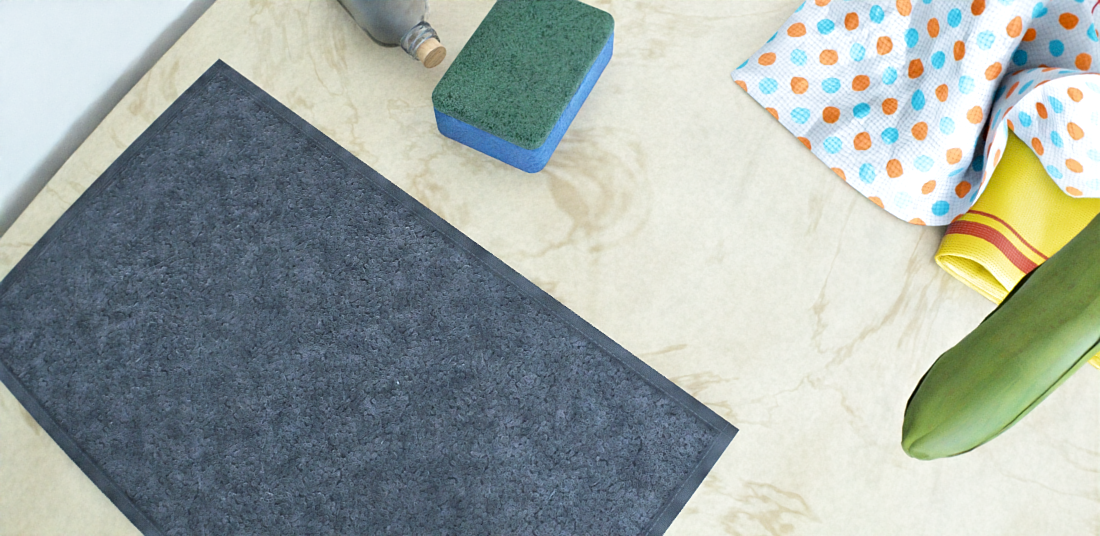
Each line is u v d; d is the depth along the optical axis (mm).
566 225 499
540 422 452
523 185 508
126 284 480
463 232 497
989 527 434
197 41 550
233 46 548
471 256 487
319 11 558
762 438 453
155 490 437
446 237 491
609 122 525
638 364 464
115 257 487
